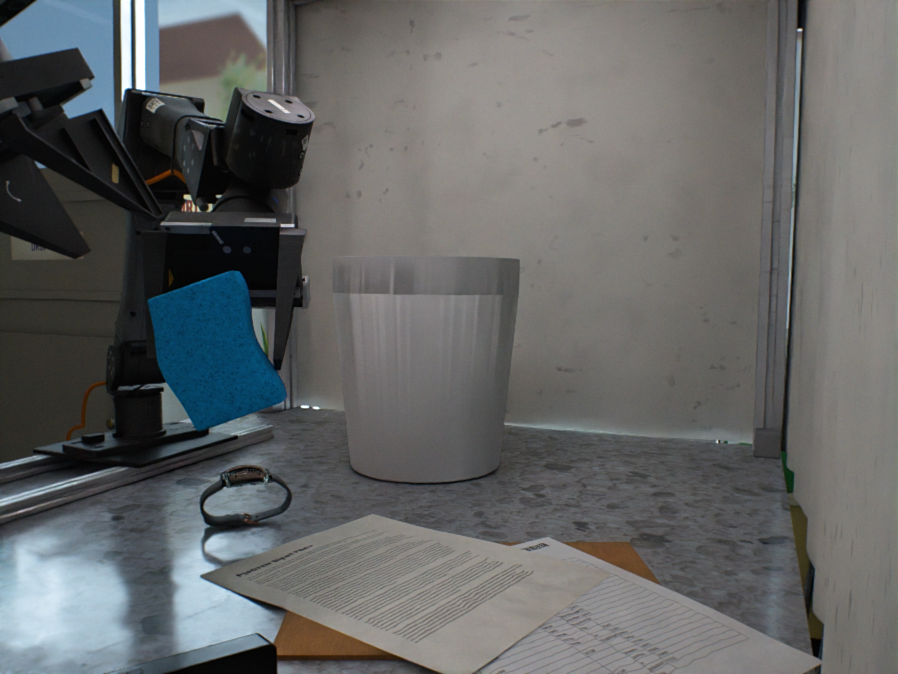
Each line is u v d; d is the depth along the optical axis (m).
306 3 1.398
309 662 0.481
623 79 1.190
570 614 0.546
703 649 0.493
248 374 0.516
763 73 1.109
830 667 0.437
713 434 1.179
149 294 0.530
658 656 0.485
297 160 0.612
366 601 0.564
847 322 0.427
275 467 0.984
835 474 0.441
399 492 0.874
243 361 0.515
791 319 1.082
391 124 1.354
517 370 1.282
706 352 1.172
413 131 1.334
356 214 1.382
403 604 0.559
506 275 0.917
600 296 1.228
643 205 1.187
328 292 1.424
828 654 0.440
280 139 0.589
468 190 1.302
